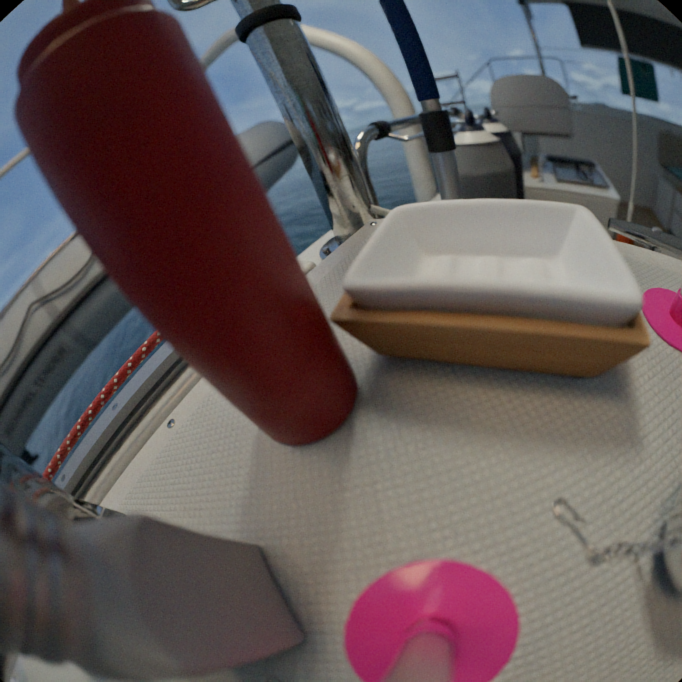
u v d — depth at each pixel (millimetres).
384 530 81
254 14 108
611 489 56
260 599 61
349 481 99
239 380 81
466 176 494
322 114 203
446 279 83
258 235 64
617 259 62
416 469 93
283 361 82
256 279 66
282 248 73
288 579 77
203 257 55
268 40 136
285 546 87
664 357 70
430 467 92
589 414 77
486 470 83
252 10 108
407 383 121
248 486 110
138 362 182
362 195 275
